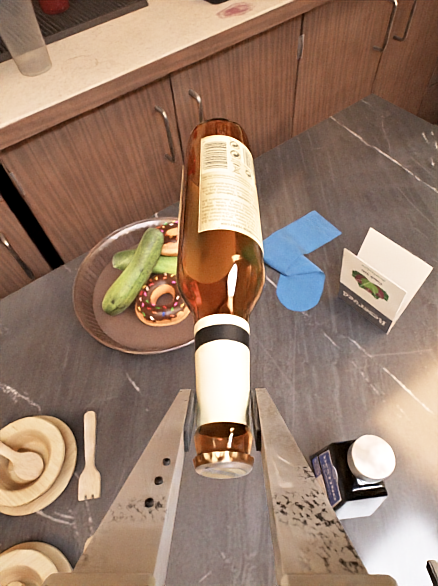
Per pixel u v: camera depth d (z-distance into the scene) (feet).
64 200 2.996
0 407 2.026
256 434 0.489
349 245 2.440
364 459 1.226
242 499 1.715
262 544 1.619
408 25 3.931
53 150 2.690
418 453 1.764
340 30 3.589
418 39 4.403
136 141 3.043
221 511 1.695
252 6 2.912
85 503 1.751
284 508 0.357
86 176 2.977
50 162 2.733
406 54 4.450
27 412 2.001
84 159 2.875
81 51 2.719
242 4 2.943
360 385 1.953
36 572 1.529
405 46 4.341
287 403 1.930
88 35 2.846
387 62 4.331
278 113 3.805
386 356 2.026
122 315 2.275
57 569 1.588
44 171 2.749
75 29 2.854
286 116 3.903
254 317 2.208
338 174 2.797
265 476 0.437
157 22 2.881
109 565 0.305
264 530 1.646
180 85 2.958
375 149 2.915
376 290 1.846
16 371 2.131
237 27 2.805
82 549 1.655
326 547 0.315
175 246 2.218
